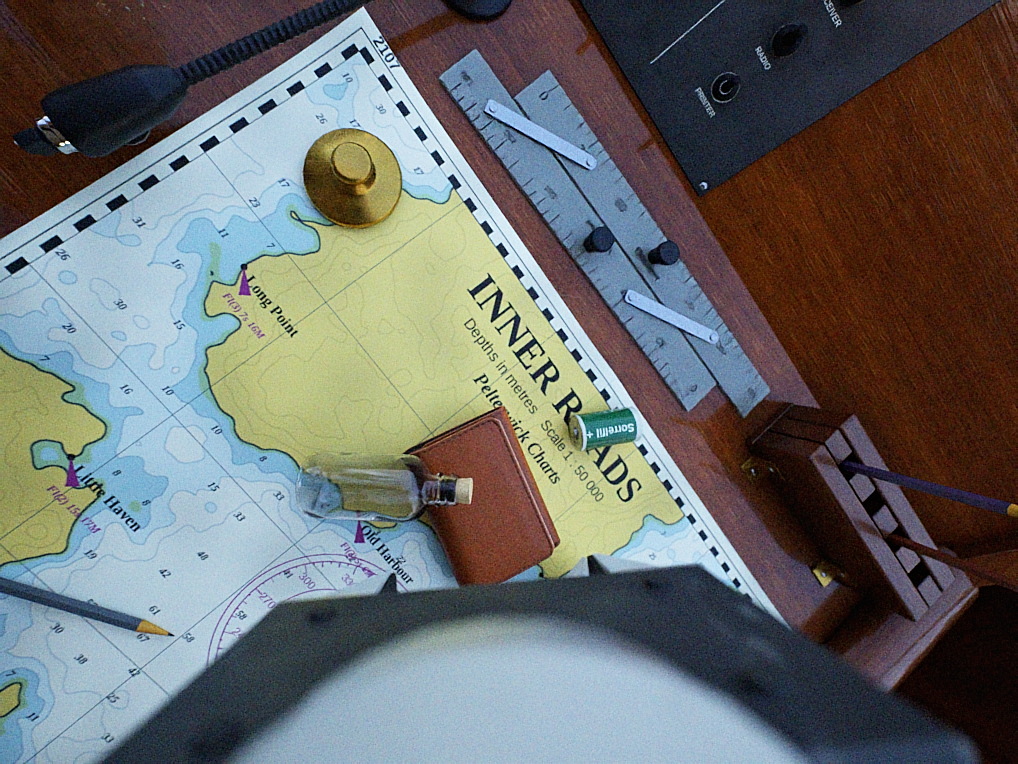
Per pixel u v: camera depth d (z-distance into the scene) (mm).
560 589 118
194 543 308
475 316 343
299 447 320
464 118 332
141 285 292
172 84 255
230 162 300
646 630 92
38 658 292
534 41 341
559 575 372
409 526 340
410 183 326
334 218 306
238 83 298
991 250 335
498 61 336
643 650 85
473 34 330
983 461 400
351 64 311
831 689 70
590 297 363
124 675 304
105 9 280
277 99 304
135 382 295
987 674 949
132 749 69
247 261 305
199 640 313
